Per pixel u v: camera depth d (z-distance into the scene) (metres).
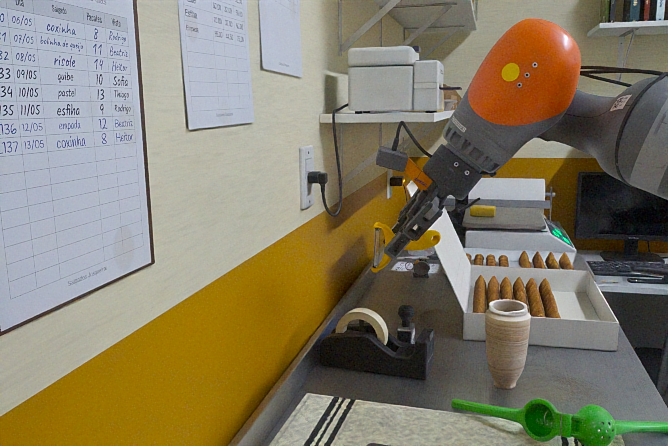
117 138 0.587
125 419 0.623
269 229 1.018
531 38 0.785
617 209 2.427
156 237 0.670
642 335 2.587
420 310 1.513
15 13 0.457
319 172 1.198
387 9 1.398
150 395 0.669
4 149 0.451
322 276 1.360
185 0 0.714
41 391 0.503
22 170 0.469
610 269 2.243
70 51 0.518
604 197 2.431
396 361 1.138
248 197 0.924
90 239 0.552
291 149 1.117
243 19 0.881
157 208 0.670
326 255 1.388
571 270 1.626
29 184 0.476
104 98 0.565
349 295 1.478
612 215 2.436
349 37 1.538
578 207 2.462
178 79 0.706
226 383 0.868
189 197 0.741
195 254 0.762
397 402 1.045
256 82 0.940
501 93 0.799
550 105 0.800
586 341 1.254
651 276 2.200
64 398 0.531
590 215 2.456
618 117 0.739
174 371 0.720
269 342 1.037
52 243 0.504
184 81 0.715
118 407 0.611
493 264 1.827
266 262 1.010
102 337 0.581
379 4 1.887
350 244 1.630
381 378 1.138
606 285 2.116
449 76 2.662
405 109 1.271
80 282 0.540
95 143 0.554
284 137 1.077
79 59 0.529
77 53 0.527
